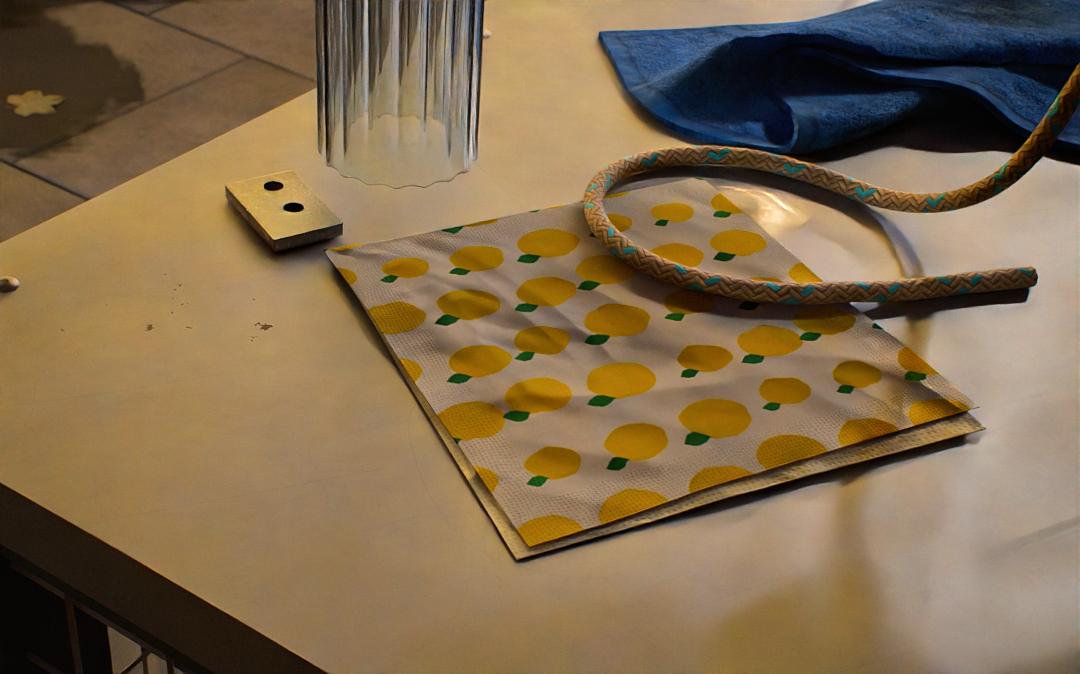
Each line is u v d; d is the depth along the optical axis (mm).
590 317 543
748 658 409
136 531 434
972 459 492
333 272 560
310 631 405
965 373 534
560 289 558
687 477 466
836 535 455
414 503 452
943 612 431
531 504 453
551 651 405
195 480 454
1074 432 509
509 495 455
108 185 2397
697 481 465
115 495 446
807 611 426
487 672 398
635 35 765
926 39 725
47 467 455
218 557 427
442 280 555
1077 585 445
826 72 728
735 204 628
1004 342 553
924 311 567
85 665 624
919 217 629
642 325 541
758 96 708
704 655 409
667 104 688
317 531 439
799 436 489
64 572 453
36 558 459
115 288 540
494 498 455
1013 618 431
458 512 450
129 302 533
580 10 798
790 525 457
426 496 455
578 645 408
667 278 561
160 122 2595
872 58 719
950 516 467
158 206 591
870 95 699
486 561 433
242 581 420
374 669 396
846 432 493
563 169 644
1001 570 448
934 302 573
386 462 468
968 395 522
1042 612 434
